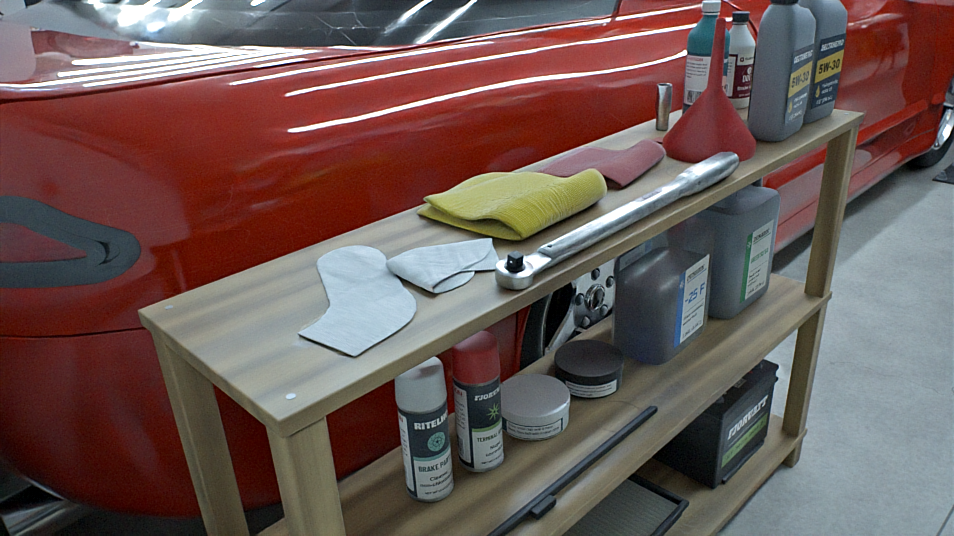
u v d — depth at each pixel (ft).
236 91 3.243
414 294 2.467
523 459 3.457
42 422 3.239
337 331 2.249
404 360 2.126
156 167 2.957
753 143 3.623
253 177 3.143
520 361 4.865
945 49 9.319
